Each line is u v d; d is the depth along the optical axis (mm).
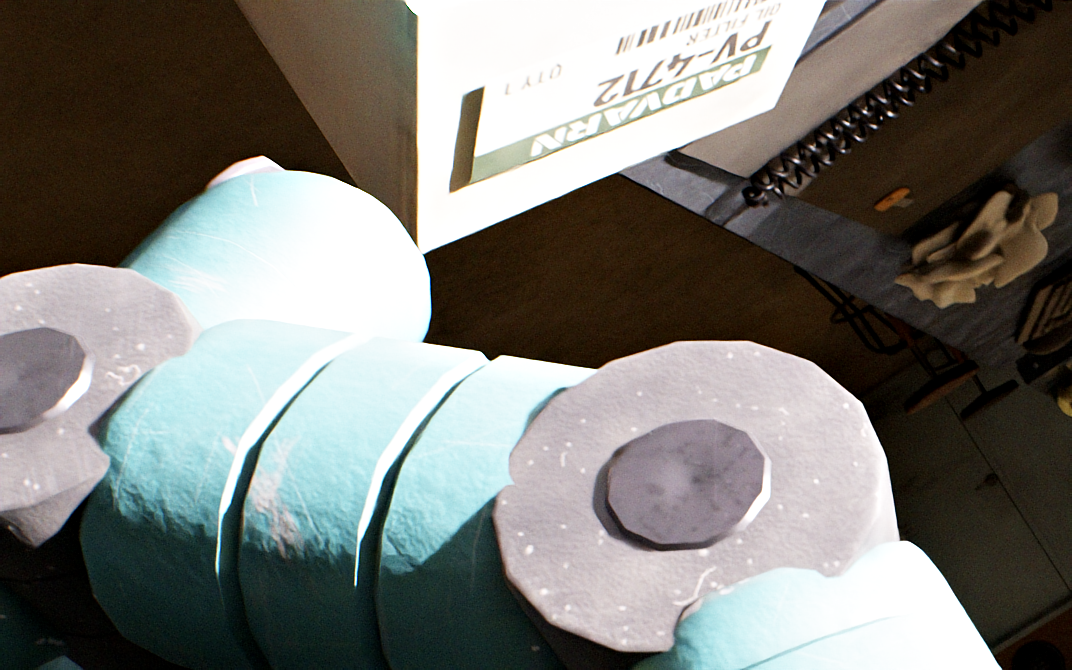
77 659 120
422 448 102
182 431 103
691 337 5478
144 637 108
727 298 5245
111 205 2303
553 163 257
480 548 99
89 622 113
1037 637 10063
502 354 4267
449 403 105
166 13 1949
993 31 681
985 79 758
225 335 111
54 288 113
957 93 752
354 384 107
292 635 104
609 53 227
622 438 102
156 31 1971
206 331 112
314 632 103
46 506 102
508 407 105
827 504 99
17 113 1959
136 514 103
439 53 199
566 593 95
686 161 616
